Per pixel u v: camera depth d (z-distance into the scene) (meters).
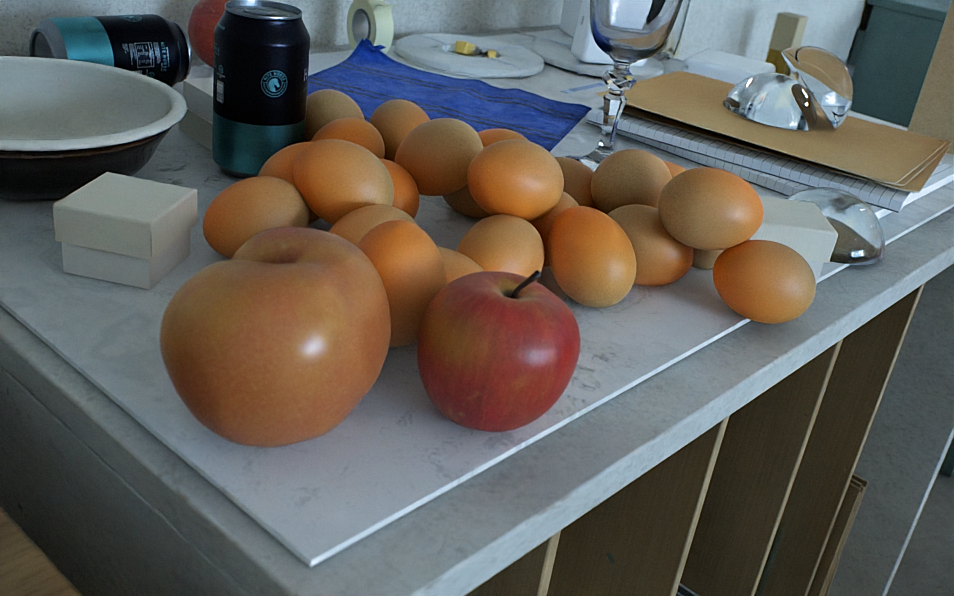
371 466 0.386
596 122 0.825
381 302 0.383
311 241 0.384
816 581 1.014
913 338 1.040
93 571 0.436
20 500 0.475
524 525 0.373
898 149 0.809
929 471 1.065
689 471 0.640
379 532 0.357
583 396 0.453
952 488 2.069
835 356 0.742
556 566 0.745
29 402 0.436
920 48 1.920
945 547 1.885
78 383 0.415
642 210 0.556
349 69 0.903
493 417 0.394
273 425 0.358
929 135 0.924
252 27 0.587
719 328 0.534
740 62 1.030
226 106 0.608
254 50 0.588
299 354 0.347
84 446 0.409
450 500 0.379
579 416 0.444
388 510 0.363
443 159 0.570
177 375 0.359
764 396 0.787
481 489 0.387
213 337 0.345
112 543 0.414
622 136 0.835
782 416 0.780
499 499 0.383
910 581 1.782
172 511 0.369
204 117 0.671
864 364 0.906
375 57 0.934
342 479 0.376
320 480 0.374
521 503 0.383
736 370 0.502
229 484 0.365
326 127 0.621
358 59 0.929
